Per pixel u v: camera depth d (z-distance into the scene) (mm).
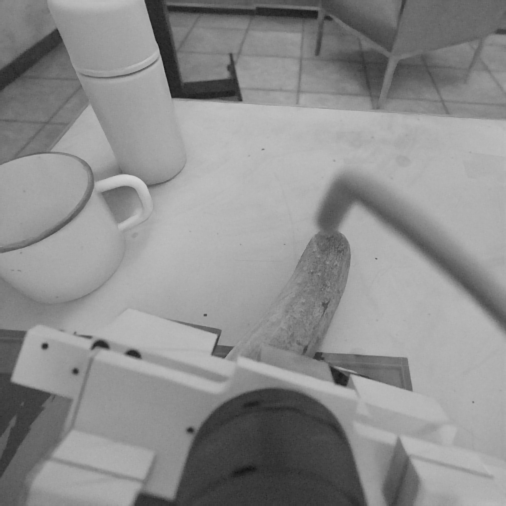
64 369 127
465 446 205
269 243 301
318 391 113
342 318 257
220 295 266
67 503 89
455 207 338
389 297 270
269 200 335
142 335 129
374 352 241
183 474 93
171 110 315
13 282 227
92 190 231
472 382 229
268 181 353
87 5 220
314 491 72
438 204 340
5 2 1754
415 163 381
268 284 274
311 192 345
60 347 128
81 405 108
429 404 149
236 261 287
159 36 1400
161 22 1363
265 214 323
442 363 237
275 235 307
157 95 286
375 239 308
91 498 90
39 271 220
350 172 52
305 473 80
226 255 291
